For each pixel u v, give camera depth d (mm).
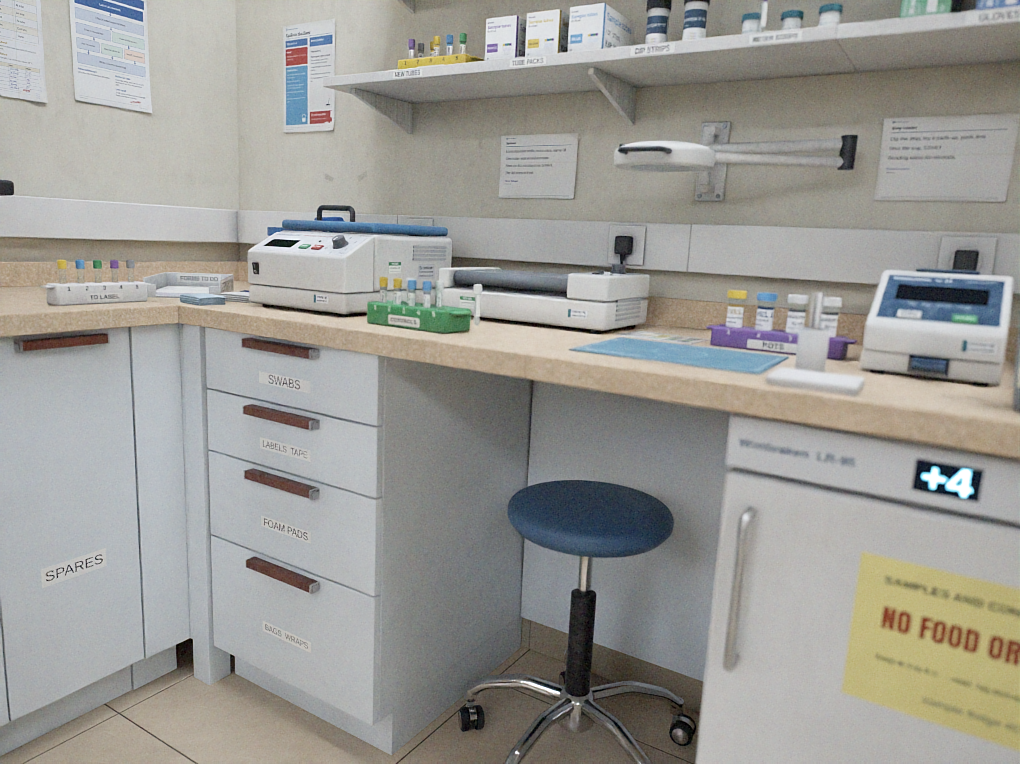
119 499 1582
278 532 1569
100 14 1938
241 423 1588
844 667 986
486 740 1619
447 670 1699
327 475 1467
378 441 1387
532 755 1579
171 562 1709
